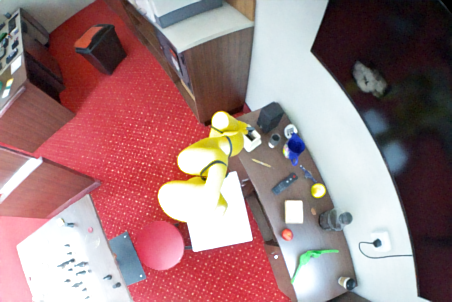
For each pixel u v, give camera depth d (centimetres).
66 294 123.0
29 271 133.2
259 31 59.2
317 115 65.0
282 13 38.7
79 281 118.4
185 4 55.9
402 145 27.0
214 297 164.5
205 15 62.2
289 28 42.8
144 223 178.0
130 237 183.5
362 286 79.8
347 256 84.6
